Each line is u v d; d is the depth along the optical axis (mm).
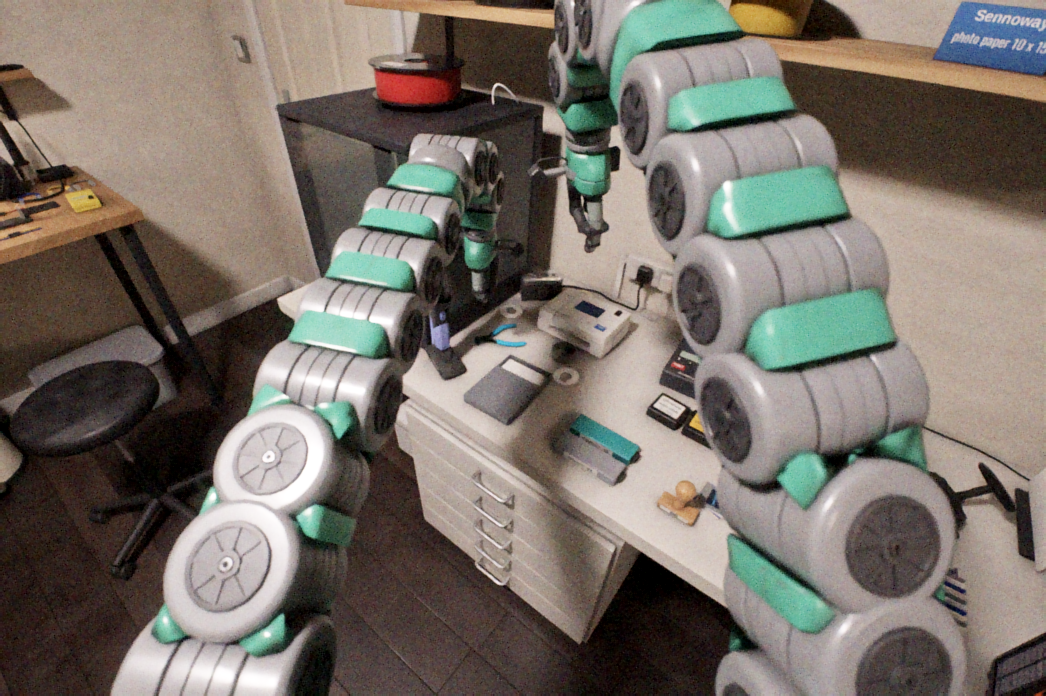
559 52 502
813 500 259
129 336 1890
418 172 550
